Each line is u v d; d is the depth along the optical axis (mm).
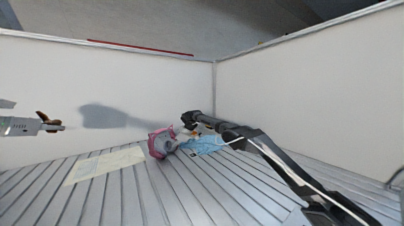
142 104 760
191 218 319
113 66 621
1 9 659
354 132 447
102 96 638
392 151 391
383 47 356
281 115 642
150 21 1000
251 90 748
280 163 236
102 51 581
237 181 444
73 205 365
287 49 545
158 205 358
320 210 198
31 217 332
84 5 791
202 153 634
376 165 425
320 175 464
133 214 334
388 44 349
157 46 1087
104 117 675
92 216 331
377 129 403
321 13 2241
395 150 386
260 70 670
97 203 369
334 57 438
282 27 1880
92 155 654
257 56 663
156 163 567
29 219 327
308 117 548
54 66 516
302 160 563
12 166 548
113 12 871
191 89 913
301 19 2055
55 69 520
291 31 2033
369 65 384
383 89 375
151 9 977
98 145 705
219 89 982
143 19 972
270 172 487
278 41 550
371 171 438
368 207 340
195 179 460
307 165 526
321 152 543
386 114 382
